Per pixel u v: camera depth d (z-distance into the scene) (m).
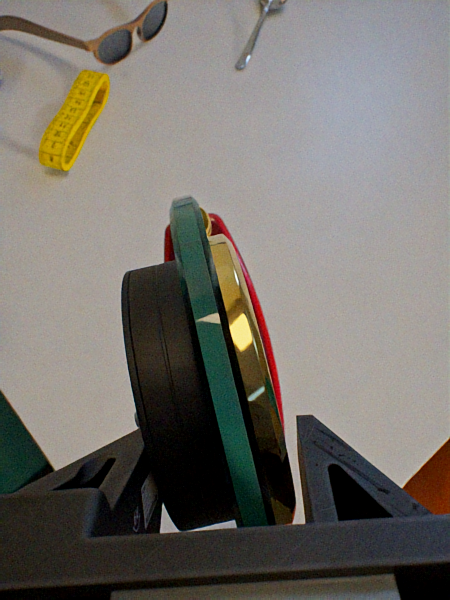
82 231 0.376
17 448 0.569
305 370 0.336
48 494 0.086
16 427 0.581
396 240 0.394
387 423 0.322
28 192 0.390
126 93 0.452
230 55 0.488
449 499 0.585
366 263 0.381
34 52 0.469
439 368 0.344
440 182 0.428
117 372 0.325
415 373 0.340
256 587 0.072
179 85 0.462
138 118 0.438
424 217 0.408
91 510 0.083
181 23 0.507
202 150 0.425
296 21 0.523
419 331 0.356
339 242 0.389
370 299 0.366
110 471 0.106
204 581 0.073
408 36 0.525
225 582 0.073
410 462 0.311
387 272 0.379
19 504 0.085
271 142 0.436
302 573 0.071
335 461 0.116
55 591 0.074
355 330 0.353
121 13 0.508
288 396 0.326
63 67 0.462
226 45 0.495
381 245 0.391
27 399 0.312
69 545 0.078
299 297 0.362
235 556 0.074
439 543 0.072
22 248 0.365
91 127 0.425
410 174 0.430
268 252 0.379
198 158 0.420
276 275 0.370
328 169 0.425
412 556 0.071
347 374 0.336
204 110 0.449
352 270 0.377
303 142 0.439
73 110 0.403
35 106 0.435
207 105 0.452
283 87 0.472
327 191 0.413
